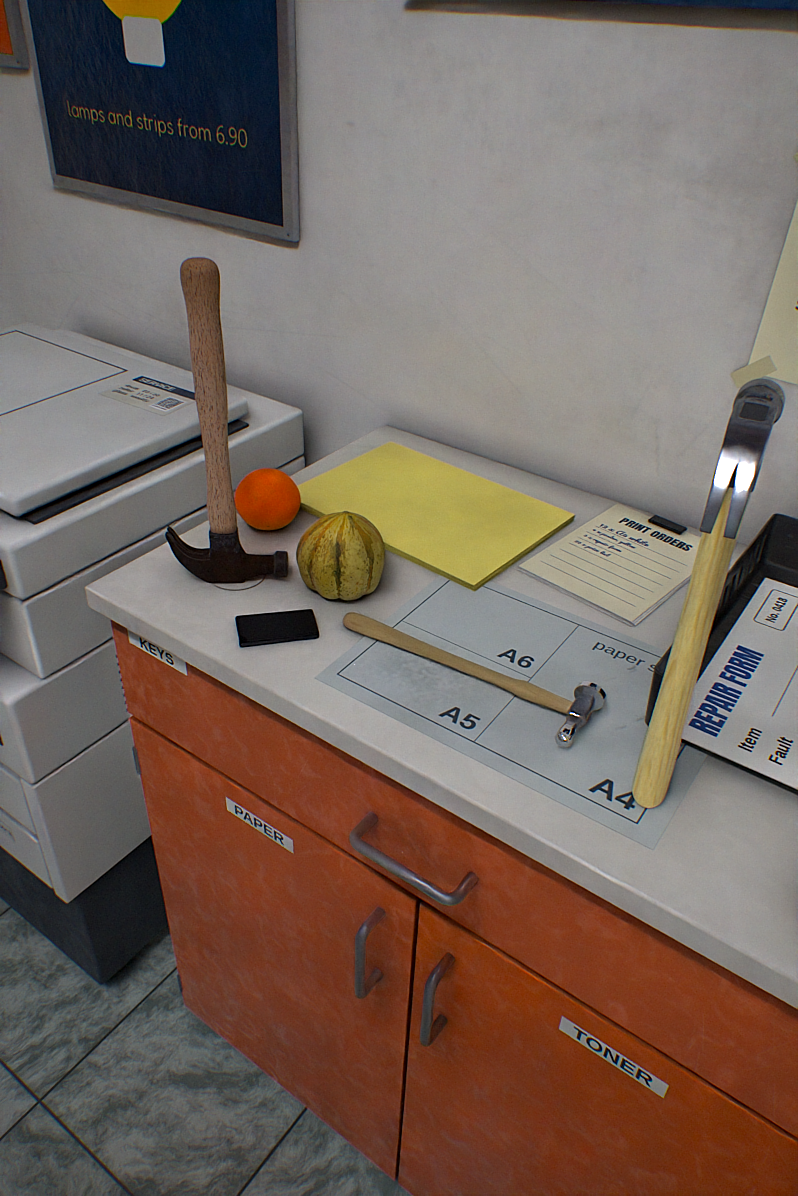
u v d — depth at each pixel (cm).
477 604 92.0
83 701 117.4
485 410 117.2
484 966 82.7
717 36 82.5
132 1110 135.1
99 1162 129.1
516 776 72.3
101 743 123.3
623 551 100.6
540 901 73.1
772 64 80.9
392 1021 99.2
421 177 107.3
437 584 94.9
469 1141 101.3
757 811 70.0
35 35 133.4
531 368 110.2
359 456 117.8
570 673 83.3
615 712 79.0
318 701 79.1
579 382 107.1
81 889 131.3
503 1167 99.2
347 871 89.9
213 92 118.4
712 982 65.2
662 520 105.7
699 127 86.8
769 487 99.0
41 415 119.3
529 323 107.5
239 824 99.7
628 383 103.4
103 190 140.0
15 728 109.9
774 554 98.6
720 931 61.0
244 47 112.3
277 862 98.3
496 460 119.8
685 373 98.8
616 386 104.5
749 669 82.6
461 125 101.3
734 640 86.2
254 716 87.0
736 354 94.6
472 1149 101.8
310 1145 131.8
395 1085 106.4
